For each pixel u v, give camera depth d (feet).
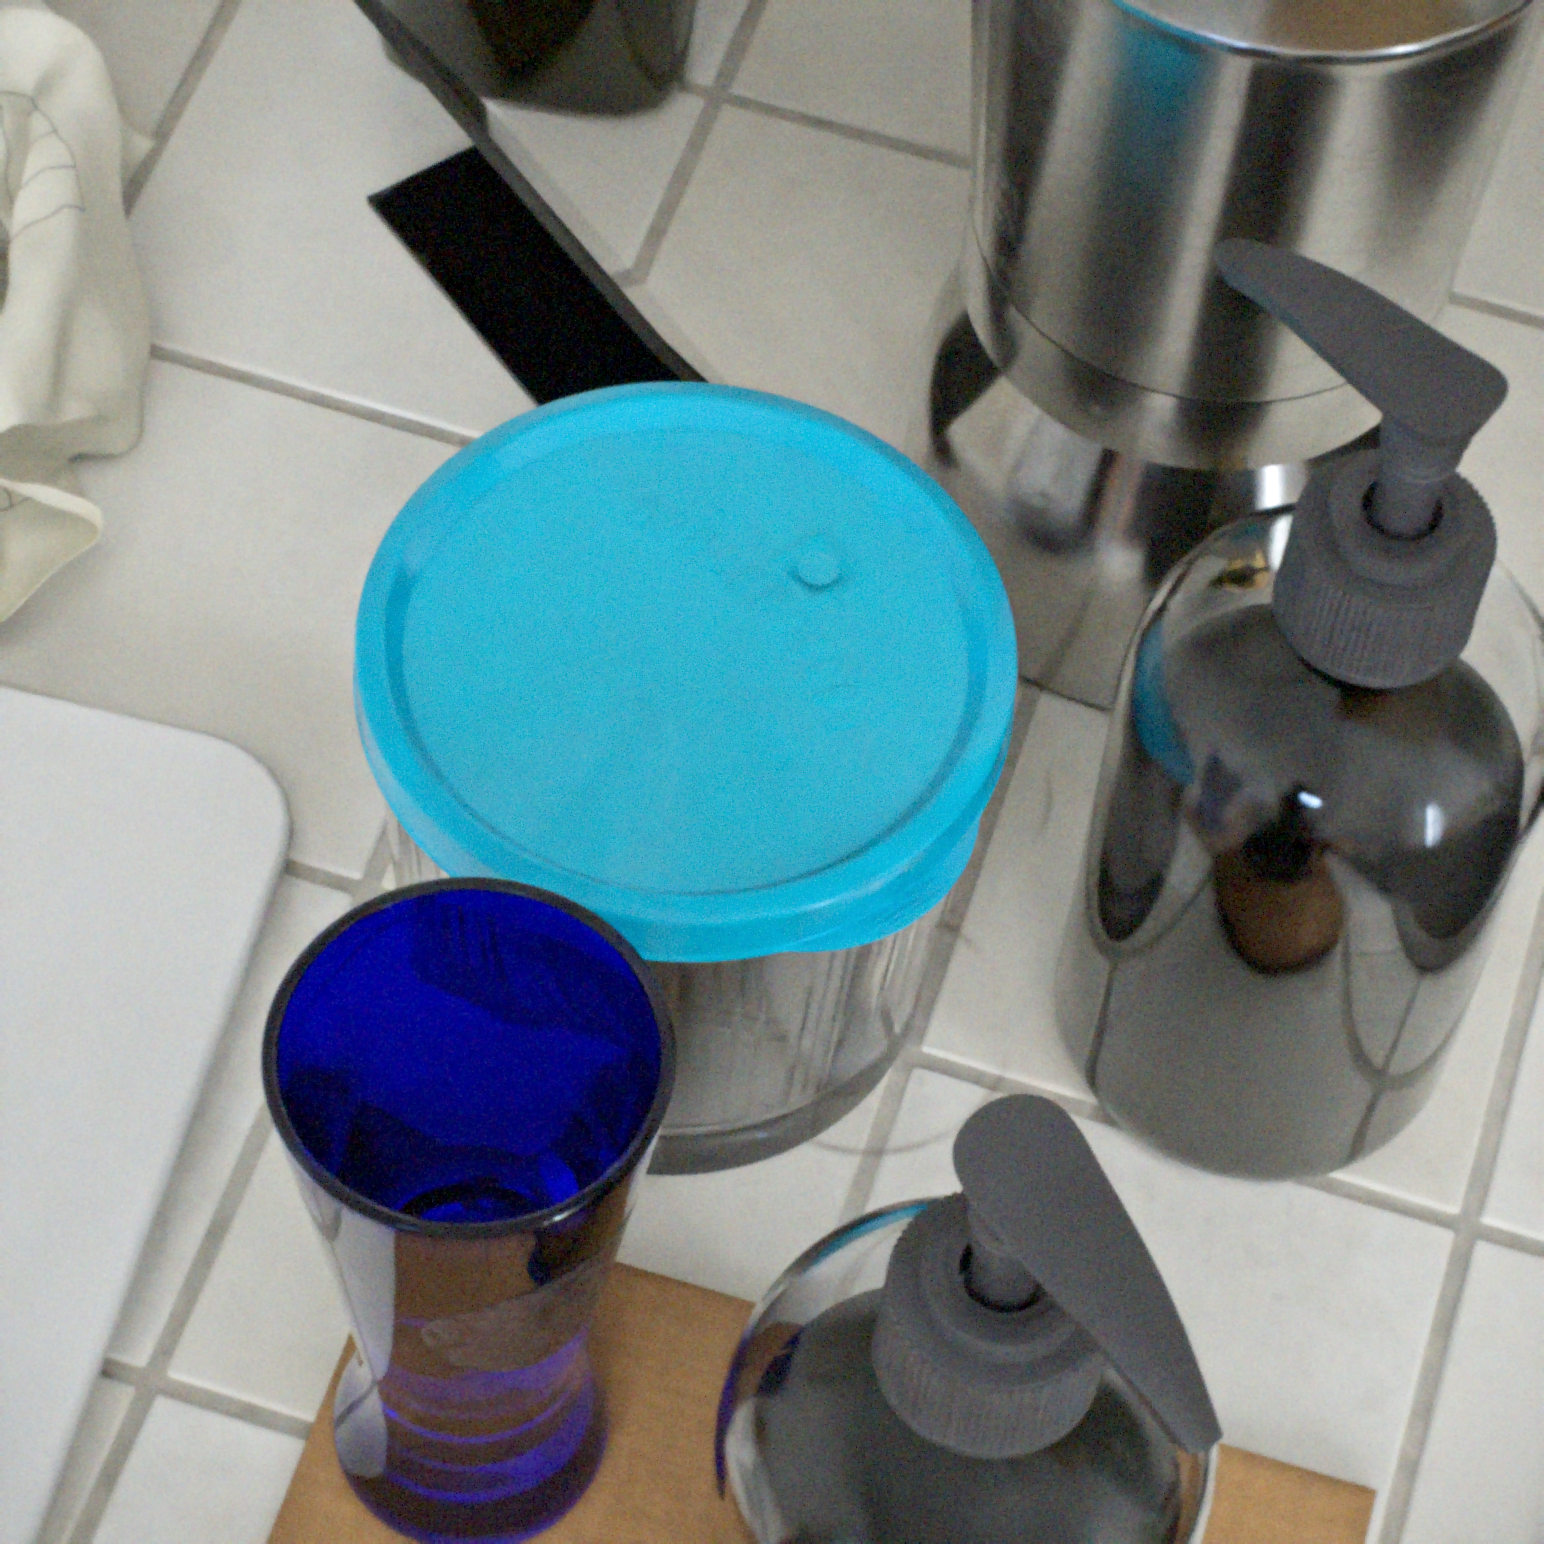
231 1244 2.337
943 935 2.472
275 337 2.684
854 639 2.208
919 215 2.767
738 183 2.773
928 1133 2.396
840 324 2.713
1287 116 2.118
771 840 2.138
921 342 2.709
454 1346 1.998
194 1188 2.354
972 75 2.280
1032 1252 1.683
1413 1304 2.353
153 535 2.594
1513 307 2.753
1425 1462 2.302
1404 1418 2.316
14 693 2.455
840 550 2.239
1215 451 2.360
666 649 2.199
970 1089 2.413
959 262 2.521
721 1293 2.320
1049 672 2.540
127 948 2.366
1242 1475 2.277
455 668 2.185
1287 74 2.091
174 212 2.736
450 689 2.178
